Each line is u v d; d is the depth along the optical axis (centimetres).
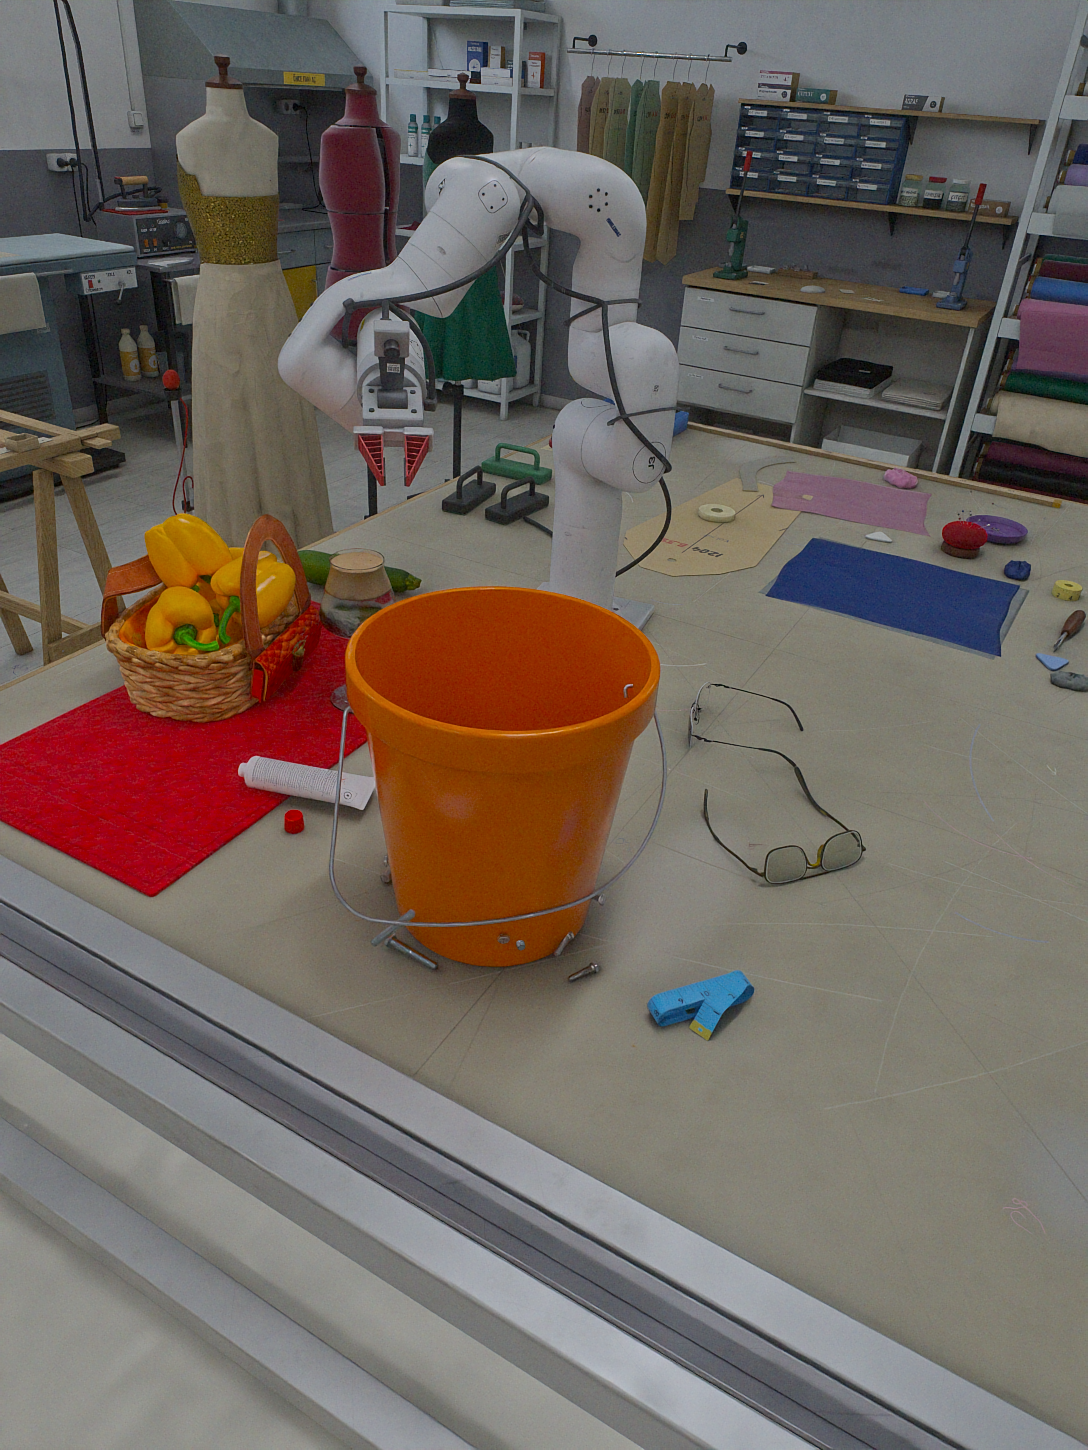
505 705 100.7
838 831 112.5
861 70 441.3
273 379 307.1
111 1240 65.8
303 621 129.4
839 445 472.1
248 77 473.4
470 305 388.6
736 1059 85.0
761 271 484.1
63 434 244.0
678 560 174.8
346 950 92.9
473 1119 74.7
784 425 522.4
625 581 166.3
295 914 96.4
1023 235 392.1
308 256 534.1
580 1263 67.1
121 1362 62.4
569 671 97.3
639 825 111.3
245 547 116.2
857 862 108.1
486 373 398.4
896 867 107.8
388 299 110.7
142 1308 65.2
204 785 112.0
